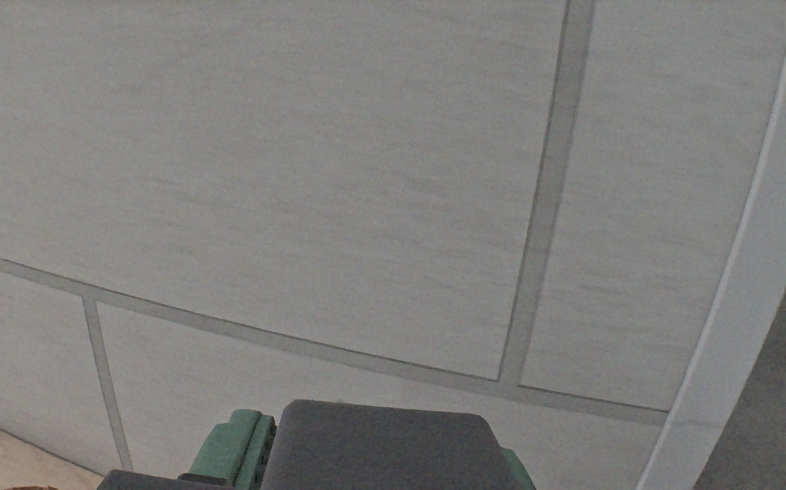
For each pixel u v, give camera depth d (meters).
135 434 0.365
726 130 0.206
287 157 0.256
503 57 0.217
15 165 0.298
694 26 0.195
